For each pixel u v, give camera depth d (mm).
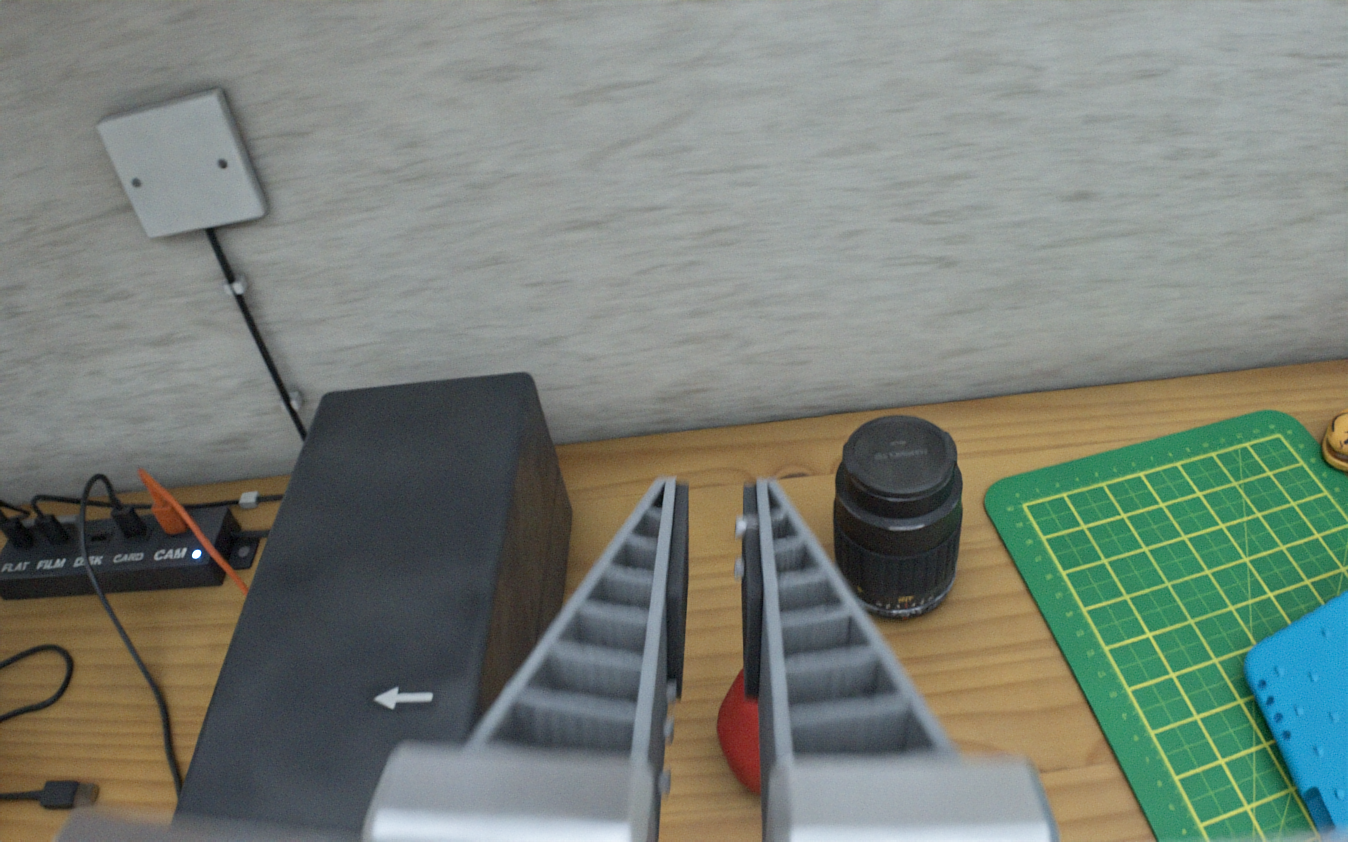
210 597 580
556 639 115
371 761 356
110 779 490
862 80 480
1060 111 490
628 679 111
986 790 84
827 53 470
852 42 466
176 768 488
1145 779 420
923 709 102
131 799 480
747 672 134
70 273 541
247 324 559
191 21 444
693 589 541
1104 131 498
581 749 105
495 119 491
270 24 449
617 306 573
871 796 84
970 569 525
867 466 456
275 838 72
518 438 478
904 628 504
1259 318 584
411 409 502
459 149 501
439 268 551
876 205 530
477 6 449
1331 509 511
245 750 365
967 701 468
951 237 544
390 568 425
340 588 420
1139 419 587
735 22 459
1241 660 454
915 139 502
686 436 629
